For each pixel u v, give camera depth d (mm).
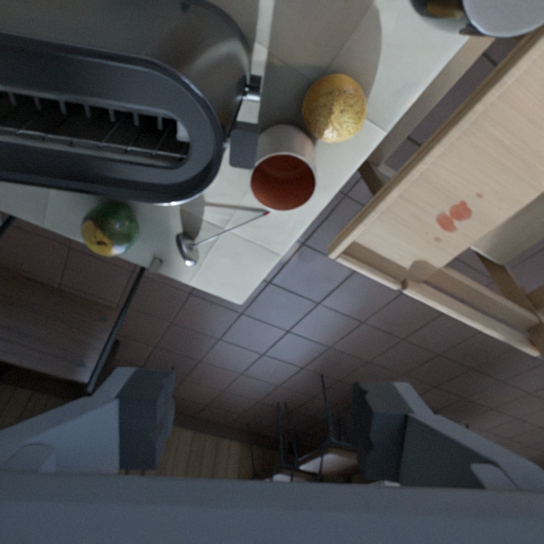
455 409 2659
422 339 2042
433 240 578
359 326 1977
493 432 2931
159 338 2130
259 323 1990
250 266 611
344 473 2339
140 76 221
